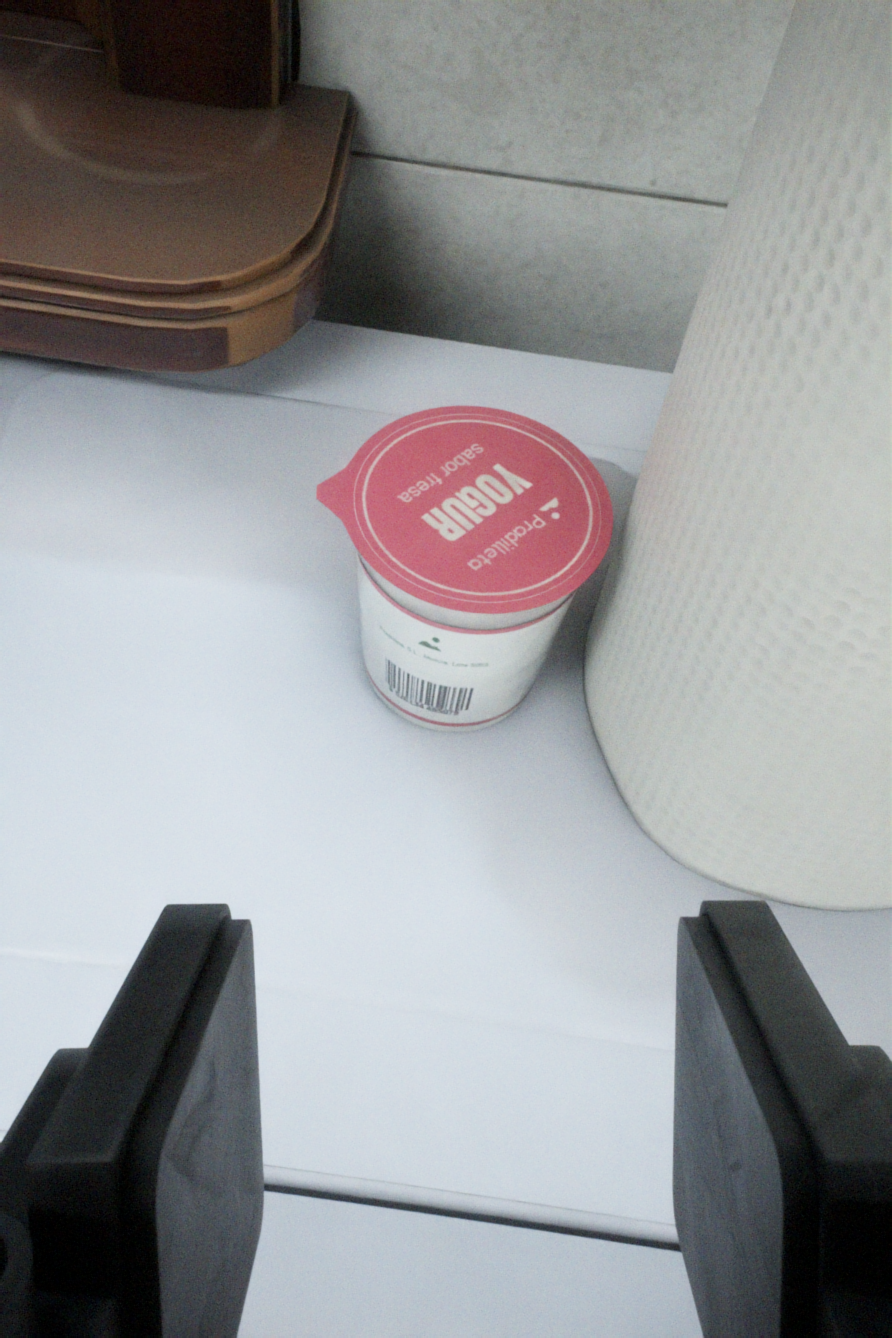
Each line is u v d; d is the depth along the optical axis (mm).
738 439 248
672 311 468
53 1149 78
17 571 368
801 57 214
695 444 267
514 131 417
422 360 435
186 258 359
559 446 325
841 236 207
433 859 330
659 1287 282
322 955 313
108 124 388
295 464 401
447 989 311
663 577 292
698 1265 107
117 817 328
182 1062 90
